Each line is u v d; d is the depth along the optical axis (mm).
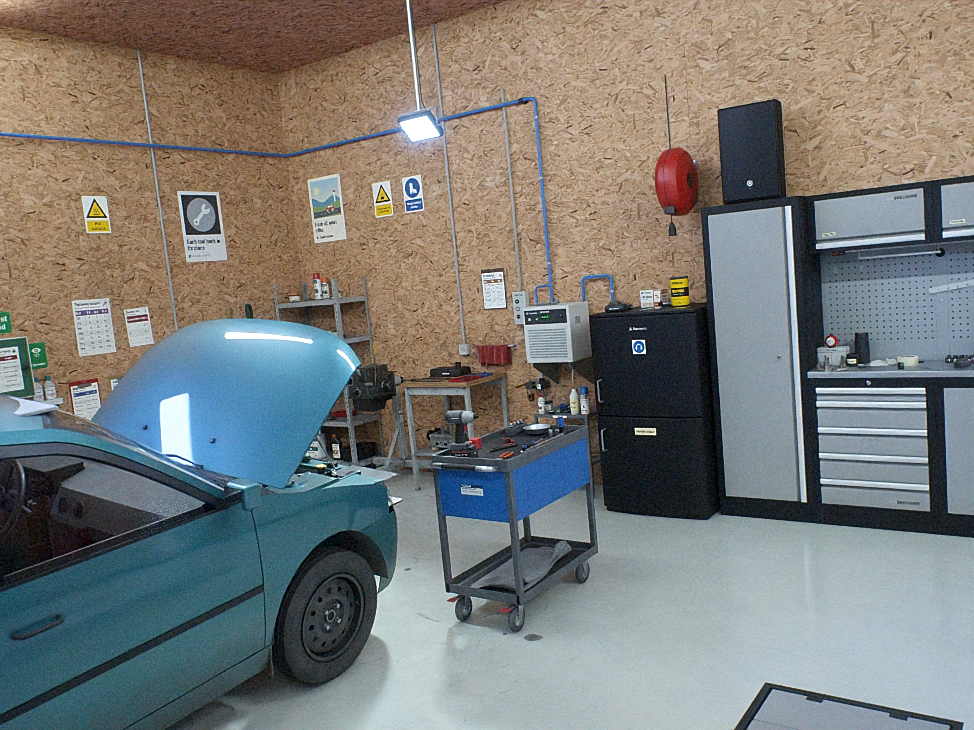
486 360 6900
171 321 6932
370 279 7589
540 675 3575
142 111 6740
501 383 6867
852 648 3548
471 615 4272
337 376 3683
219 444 3680
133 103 6677
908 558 4467
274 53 7180
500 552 4608
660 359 5389
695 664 3541
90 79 6388
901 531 4880
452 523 5888
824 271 5320
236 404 3797
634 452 5594
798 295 5016
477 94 6646
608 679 3485
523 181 6523
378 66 7174
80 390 6288
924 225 4743
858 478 4975
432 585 4740
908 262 5039
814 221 5074
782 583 4298
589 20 6014
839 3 5076
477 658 3789
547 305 6219
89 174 6372
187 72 7087
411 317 7378
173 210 6960
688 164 5493
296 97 7781
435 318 7225
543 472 4122
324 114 7612
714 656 3595
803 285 5006
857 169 5155
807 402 5079
